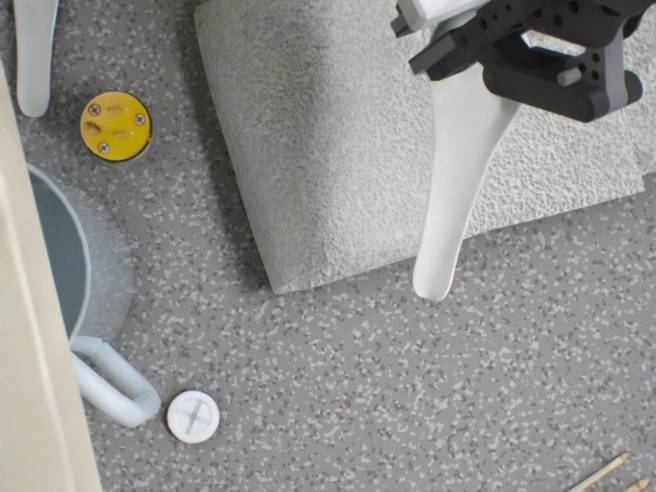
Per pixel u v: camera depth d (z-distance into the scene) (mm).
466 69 584
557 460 775
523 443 775
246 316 778
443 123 615
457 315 778
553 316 778
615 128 759
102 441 776
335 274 764
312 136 726
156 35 784
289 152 726
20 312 171
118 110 729
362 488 775
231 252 780
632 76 512
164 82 783
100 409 633
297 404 776
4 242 171
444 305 778
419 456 775
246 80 735
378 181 740
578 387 777
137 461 775
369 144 741
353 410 776
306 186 723
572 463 775
